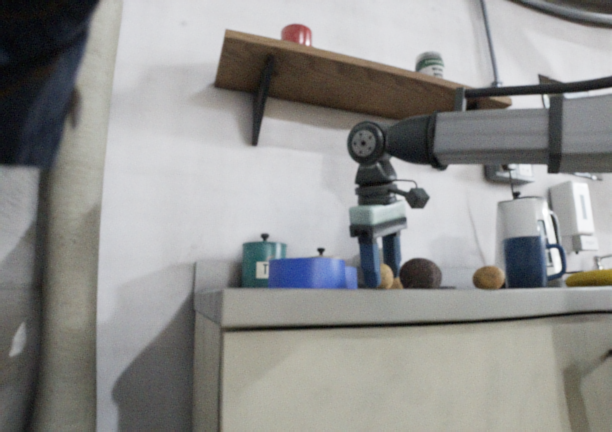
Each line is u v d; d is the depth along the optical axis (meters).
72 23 0.145
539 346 0.483
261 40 0.763
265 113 0.961
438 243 1.071
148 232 0.816
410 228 1.048
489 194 1.172
